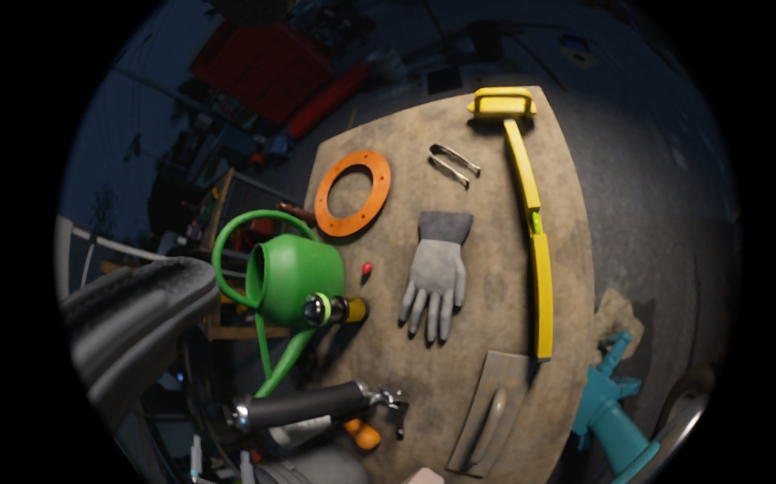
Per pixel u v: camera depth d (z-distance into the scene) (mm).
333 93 1948
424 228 427
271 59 1720
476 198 407
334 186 610
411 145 511
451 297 370
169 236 3536
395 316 436
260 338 350
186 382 1956
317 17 4092
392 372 410
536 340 283
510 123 347
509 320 334
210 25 741
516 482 213
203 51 1011
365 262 498
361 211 509
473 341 354
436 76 1622
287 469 262
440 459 309
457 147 450
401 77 1760
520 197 366
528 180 316
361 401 332
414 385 383
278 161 2384
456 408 333
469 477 265
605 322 729
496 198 388
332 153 658
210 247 1062
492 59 1325
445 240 398
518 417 275
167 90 2968
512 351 318
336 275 487
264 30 1271
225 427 1746
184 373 1897
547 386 269
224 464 1057
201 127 2230
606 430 316
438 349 380
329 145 680
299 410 260
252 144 3069
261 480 252
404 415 287
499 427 274
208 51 1069
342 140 651
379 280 471
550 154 346
